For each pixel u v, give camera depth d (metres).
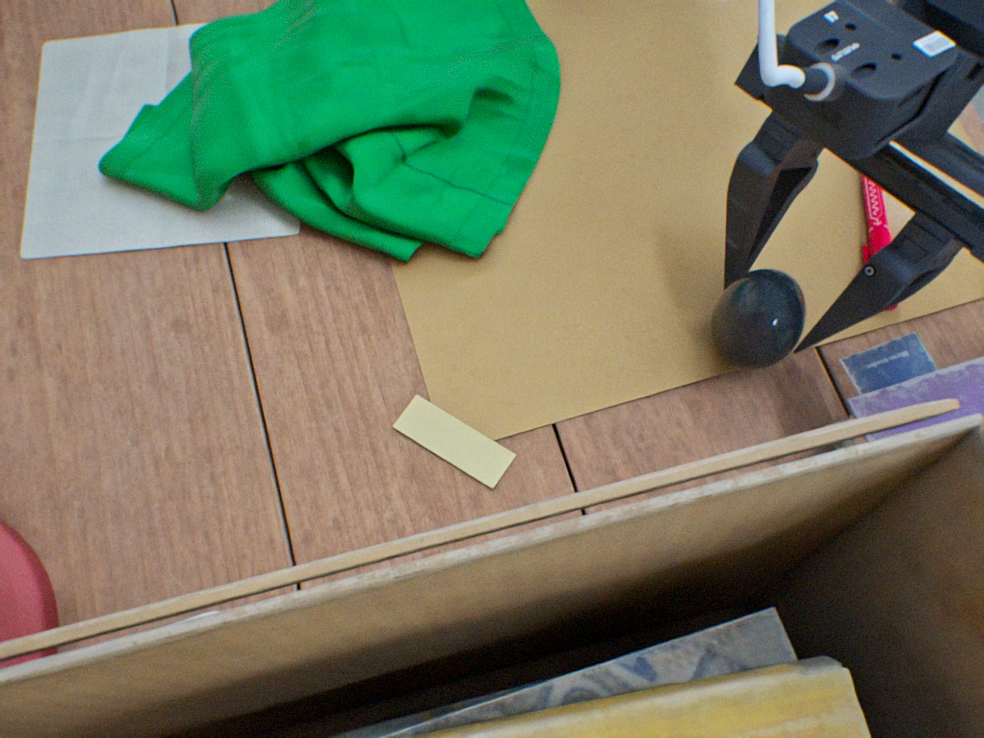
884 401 0.411
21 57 0.553
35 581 0.420
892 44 0.288
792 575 0.336
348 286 0.488
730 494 0.192
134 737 0.301
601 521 0.187
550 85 0.521
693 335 0.468
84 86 0.542
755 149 0.396
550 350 0.468
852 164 0.378
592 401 0.457
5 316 0.488
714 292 0.476
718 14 0.544
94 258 0.499
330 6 0.509
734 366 0.461
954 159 0.353
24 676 0.181
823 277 0.477
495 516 0.189
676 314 0.473
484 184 0.499
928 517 0.222
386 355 0.472
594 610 0.306
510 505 0.440
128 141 0.516
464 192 0.495
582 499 0.188
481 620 0.261
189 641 0.188
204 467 0.452
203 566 0.434
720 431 0.449
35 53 0.553
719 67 0.530
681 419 0.452
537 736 0.225
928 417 0.194
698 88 0.525
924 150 0.343
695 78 0.527
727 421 0.451
